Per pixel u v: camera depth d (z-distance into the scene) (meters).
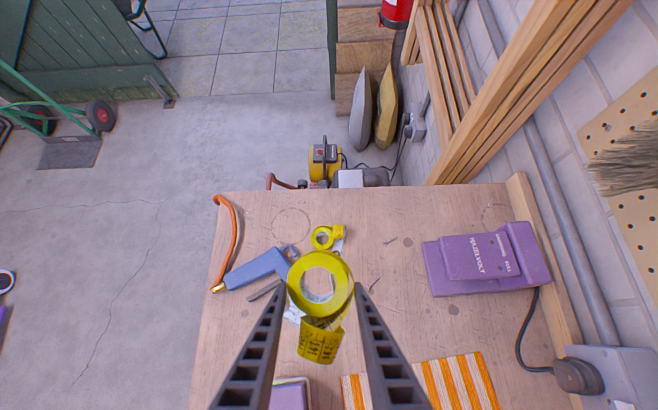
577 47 0.365
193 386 0.466
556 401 0.427
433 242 0.523
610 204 0.350
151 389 1.255
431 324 0.480
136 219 1.605
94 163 1.783
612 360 0.332
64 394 1.269
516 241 0.436
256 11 2.311
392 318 0.488
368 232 0.554
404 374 0.125
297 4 2.315
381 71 1.557
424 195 0.578
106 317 1.395
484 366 0.448
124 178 1.725
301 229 0.565
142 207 1.634
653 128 0.225
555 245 0.473
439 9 0.792
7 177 1.785
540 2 0.331
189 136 1.825
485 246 0.435
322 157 1.338
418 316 0.487
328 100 1.873
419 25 0.795
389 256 0.532
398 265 0.524
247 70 2.039
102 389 1.268
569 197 0.442
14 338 1.382
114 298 1.430
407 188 0.587
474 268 0.423
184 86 2.013
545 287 0.469
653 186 0.261
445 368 0.450
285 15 2.266
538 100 0.449
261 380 0.118
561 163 0.456
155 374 1.278
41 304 1.442
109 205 1.654
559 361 0.380
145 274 1.471
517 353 0.450
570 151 0.437
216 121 1.862
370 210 0.572
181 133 1.840
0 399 1.278
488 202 0.563
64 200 1.688
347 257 0.536
